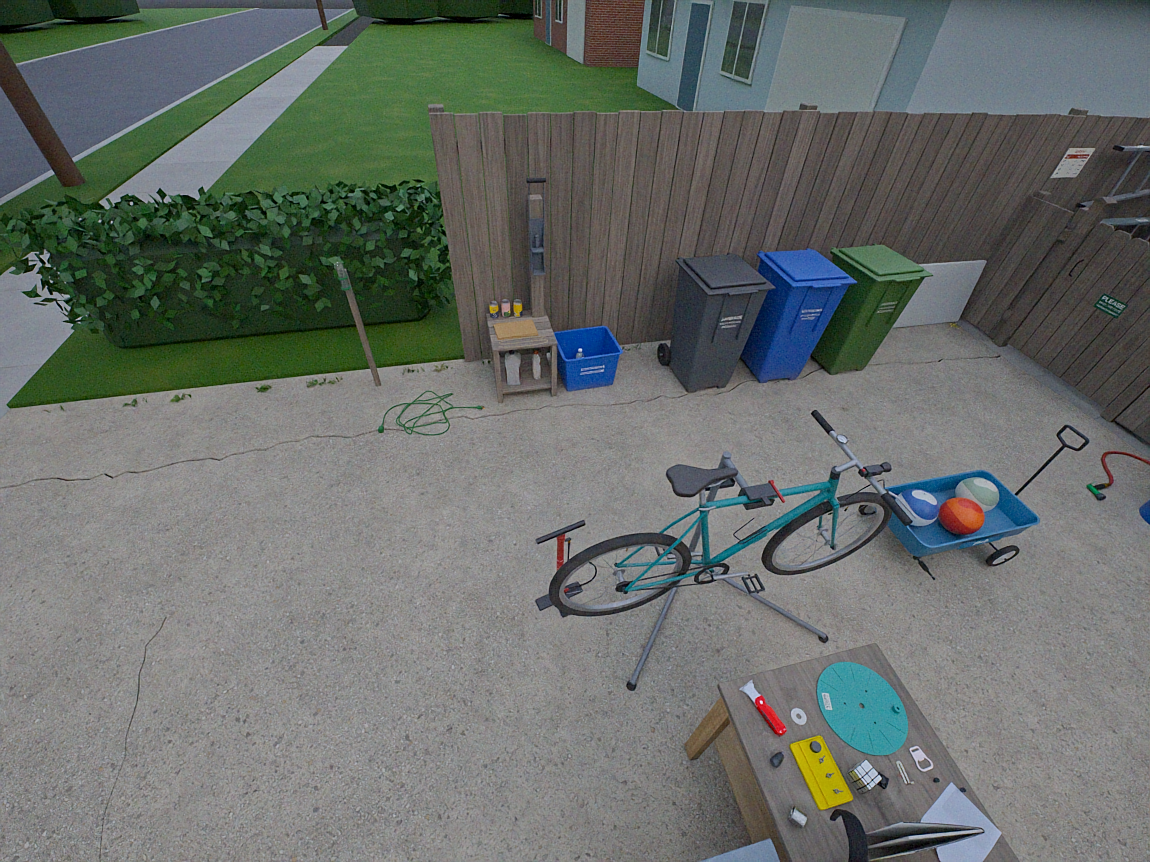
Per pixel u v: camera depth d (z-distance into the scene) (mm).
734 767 1780
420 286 4230
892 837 1297
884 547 2858
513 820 1882
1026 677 2328
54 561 2614
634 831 1868
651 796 1952
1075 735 2143
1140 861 1818
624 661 2340
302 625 2414
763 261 3585
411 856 1792
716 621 2500
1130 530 2996
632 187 3337
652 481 3178
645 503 3045
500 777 1984
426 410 3614
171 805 1870
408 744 2058
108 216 3381
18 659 2237
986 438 3583
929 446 3501
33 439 3273
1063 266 3936
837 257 3724
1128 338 3596
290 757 2006
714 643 2416
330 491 3034
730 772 1768
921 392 3967
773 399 3836
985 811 1341
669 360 4015
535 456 3308
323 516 2896
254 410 3556
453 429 3475
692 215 3565
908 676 2322
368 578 2613
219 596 2508
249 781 1939
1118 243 3573
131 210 3470
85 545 2694
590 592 2597
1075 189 4171
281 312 4013
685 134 3162
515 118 2885
